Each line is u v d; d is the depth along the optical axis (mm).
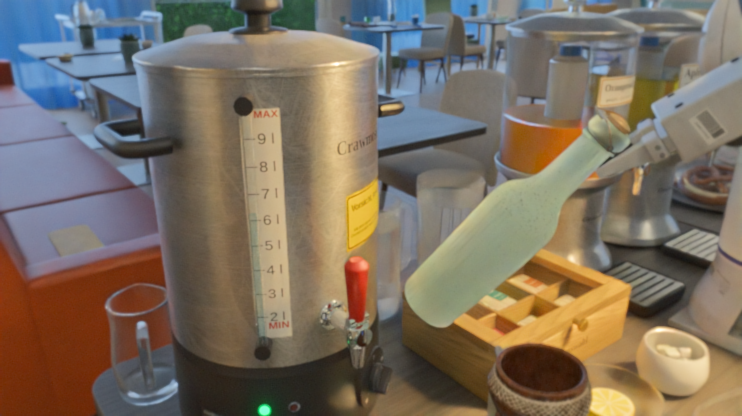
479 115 2731
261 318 593
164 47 579
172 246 604
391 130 2093
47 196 2352
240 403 629
